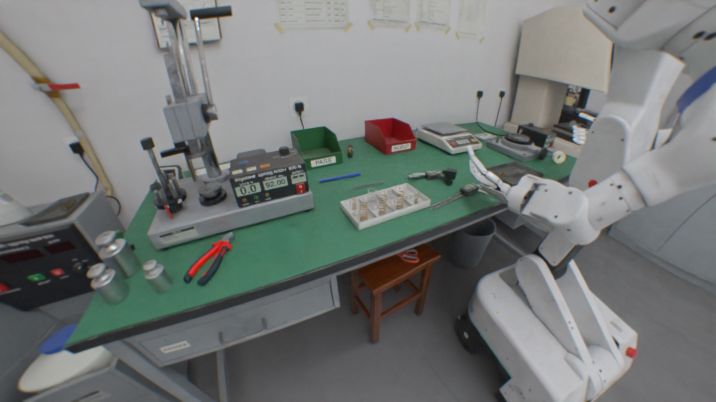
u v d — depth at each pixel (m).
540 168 0.900
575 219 0.366
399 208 0.644
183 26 0.459
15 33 0.510
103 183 0.742
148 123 0.764
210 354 1.028
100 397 0.535
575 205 0.374
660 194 0.282
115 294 0.373
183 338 0.449
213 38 0.715
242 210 0.559
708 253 1.158
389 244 0.545
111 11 0.554
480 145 1.033
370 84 1.096
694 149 0.242
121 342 0.371
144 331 0.363
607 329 0.679
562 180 0.839
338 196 0.717
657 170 0.280
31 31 0.516
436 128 1.078
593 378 0.589
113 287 0.369
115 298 0.375
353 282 1.095
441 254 1.621
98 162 0.710
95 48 0.576
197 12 0.436
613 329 0.710
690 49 0.258
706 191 1.114
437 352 1.068
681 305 1.120
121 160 0.769
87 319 0.344
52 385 0.478
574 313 0.787
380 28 0.977
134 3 0.568
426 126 1.104
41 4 0.504
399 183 0.783
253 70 0.855
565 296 0.824
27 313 0.554
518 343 0.726
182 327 0.434
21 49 0.522
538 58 1.216
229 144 0.953
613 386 0.825
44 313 0.587
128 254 0.435
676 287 1.227
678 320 1.046
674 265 1.298
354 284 1.107
